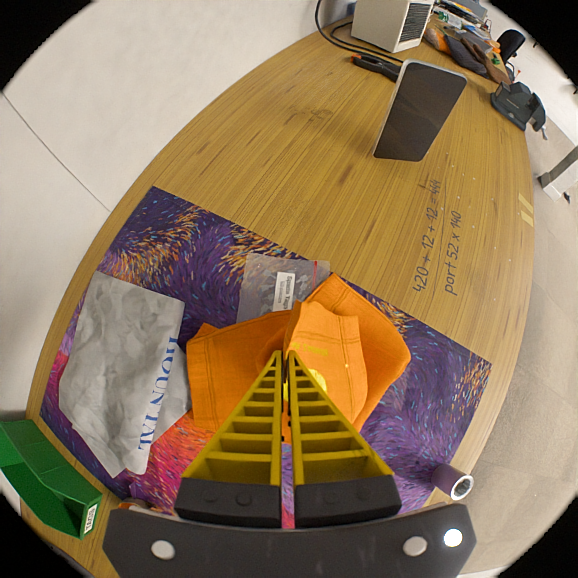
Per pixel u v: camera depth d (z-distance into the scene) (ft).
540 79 4.232
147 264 0.923
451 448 0.770
